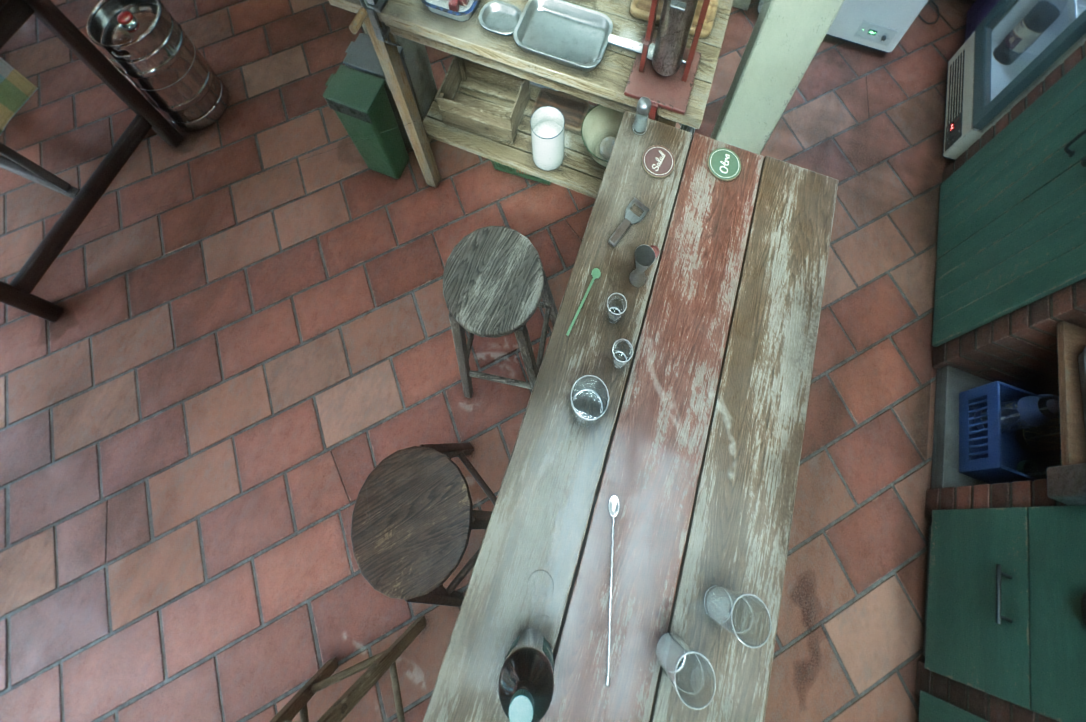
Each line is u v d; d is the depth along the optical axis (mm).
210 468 1791
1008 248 1670
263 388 1891
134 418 1853
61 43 2495
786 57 1374
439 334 1967
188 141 2287
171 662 1587
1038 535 1283
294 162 2246
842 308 1999
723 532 855
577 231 2122
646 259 966
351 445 1818
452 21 1351
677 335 978
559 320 988
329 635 1612
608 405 930
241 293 2026
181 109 2183
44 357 1937
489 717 765
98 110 2349
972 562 1458
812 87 2391
